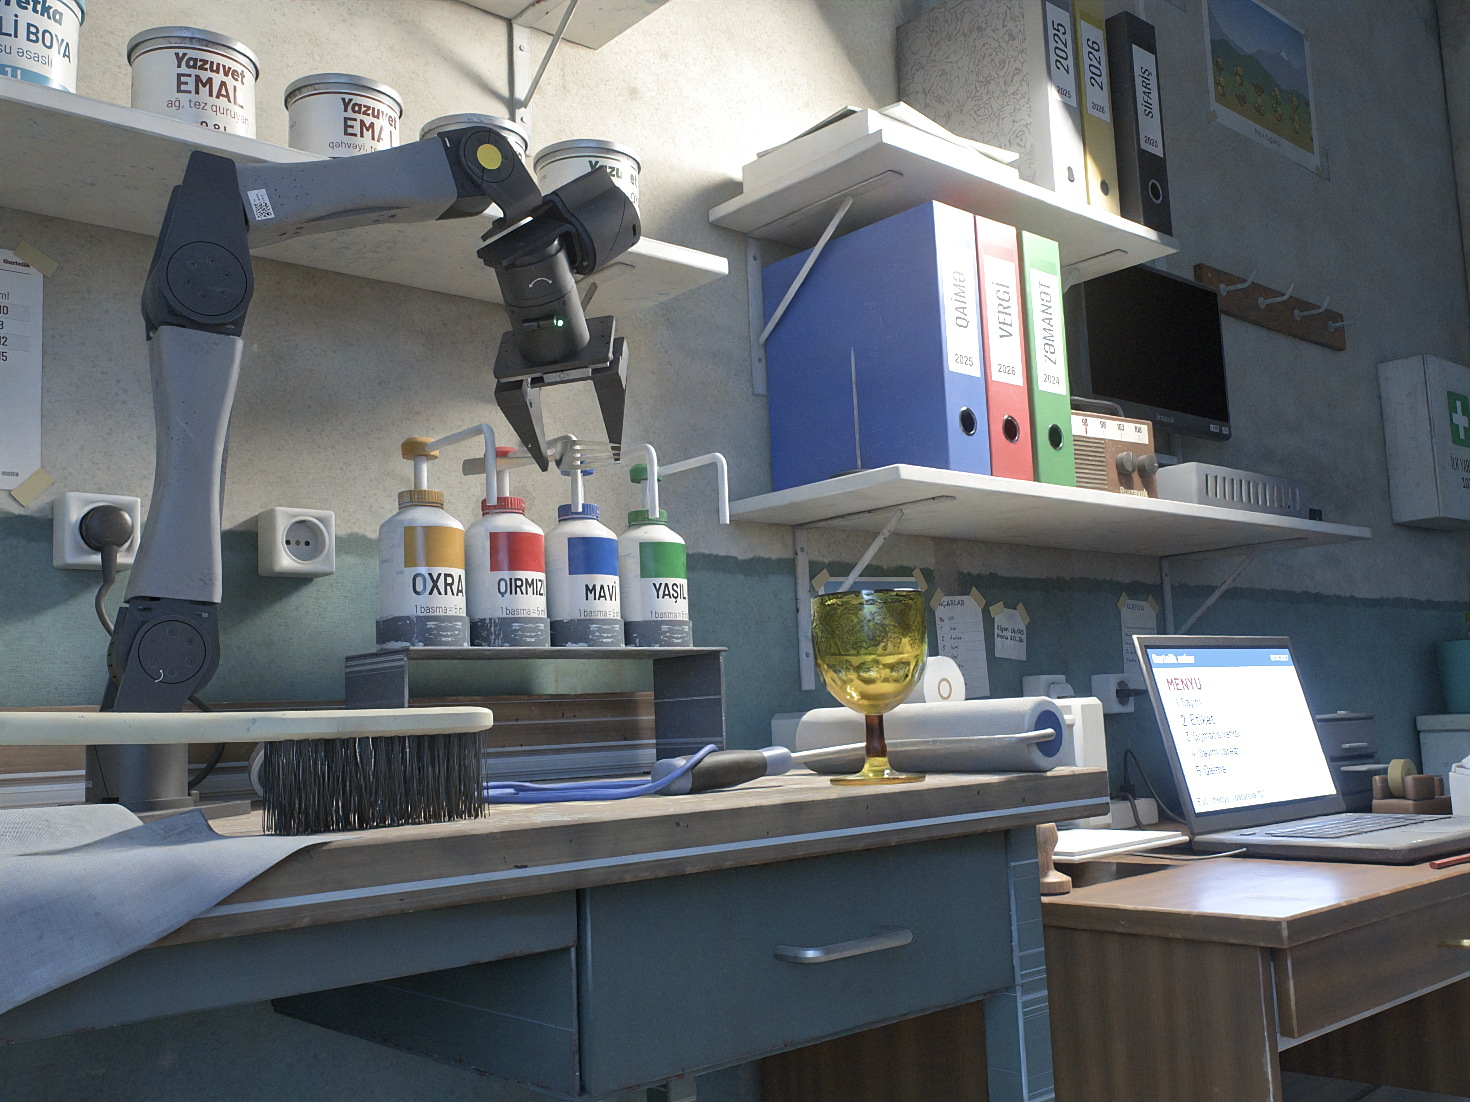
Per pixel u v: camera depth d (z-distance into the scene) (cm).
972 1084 137.4
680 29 174.7
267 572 128.0
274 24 137.4
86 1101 114.5
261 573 128.9
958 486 153.6
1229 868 148.2
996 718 112.0
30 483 117.1
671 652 141.2
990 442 159.8
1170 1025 121.4
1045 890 133.1
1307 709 188.9
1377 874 137.7
